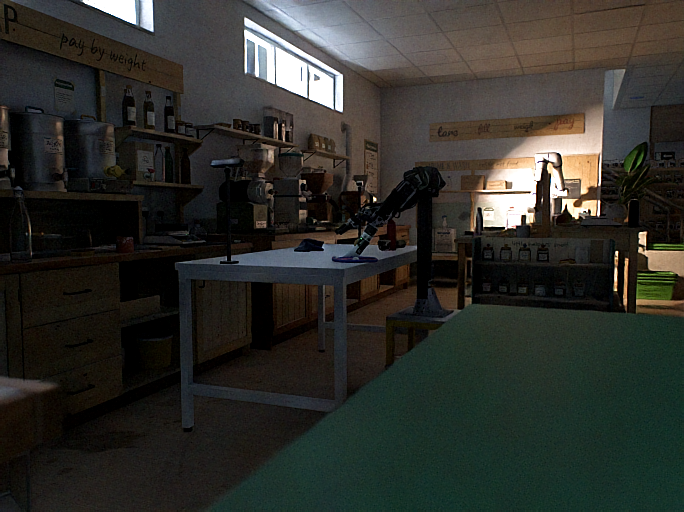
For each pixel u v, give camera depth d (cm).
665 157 977.6
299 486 25.5
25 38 293.0
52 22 307.4
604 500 24.4
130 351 361.0
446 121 795.1
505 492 25.0
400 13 518.2
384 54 651.3
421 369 44.3
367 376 349.8
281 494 24.8
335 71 679.3
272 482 25.9
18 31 289.4
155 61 380.6
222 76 463.5
